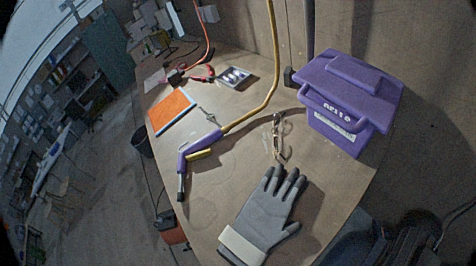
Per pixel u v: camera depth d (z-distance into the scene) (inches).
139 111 97.26
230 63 27.36
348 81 9.86
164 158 17.96
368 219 33.62
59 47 77.96
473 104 3.92
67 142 103.85
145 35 73.52
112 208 55.71
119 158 74.49
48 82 81.46
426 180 10.88
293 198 11.29
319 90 10.40
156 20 51.72
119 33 106.15
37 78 69.59
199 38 42.30
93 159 82.41
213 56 31.19
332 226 9.88
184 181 15.43
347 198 10.70
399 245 11.34
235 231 10.74
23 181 74.49
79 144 104.55
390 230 19.91
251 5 20.59
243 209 11.76
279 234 10.00
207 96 22.99
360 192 10.58
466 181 5.50
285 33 19.38
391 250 11.94
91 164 79.90
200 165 16.15
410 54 8.14
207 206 13.35
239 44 30.12
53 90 88.81
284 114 17.34
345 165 12.31
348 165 12.22
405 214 15.51
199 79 25.87
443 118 7.28
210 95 22.94
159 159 18.07
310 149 14.18
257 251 9.56
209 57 31.42
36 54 64.91
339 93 9.62
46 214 39.70
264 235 10.21
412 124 10.81
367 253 16.48
